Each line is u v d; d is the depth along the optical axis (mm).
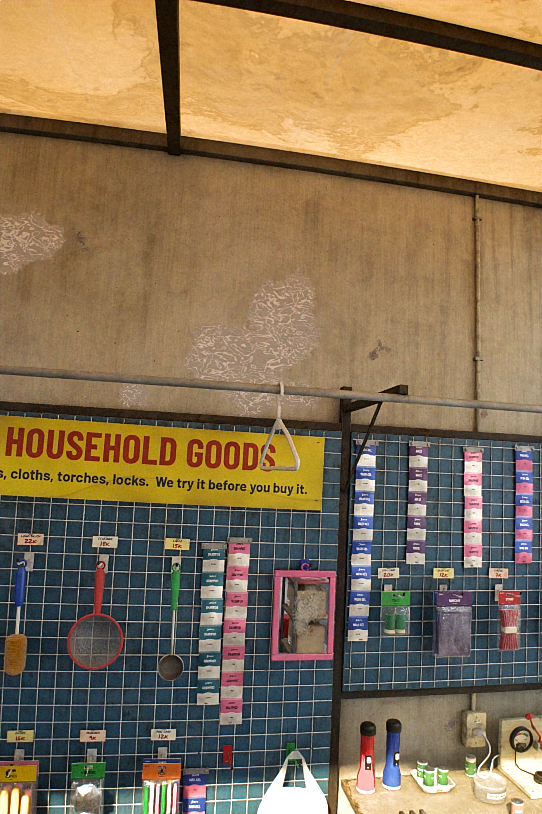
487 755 1858
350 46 1135
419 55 1147
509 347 2034
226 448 1749
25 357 1721
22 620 1592
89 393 1745
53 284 1759
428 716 1834
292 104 1438
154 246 1832
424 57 1151
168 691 1650
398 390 1394
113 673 1628
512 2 899
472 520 1877
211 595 1695
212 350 1831
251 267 1885
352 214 1975
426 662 1805
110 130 1815
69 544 1644
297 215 1936
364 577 1785
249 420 1793
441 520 1866
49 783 1558
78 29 1153
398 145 1628
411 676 1791
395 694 1786
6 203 1758
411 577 1826
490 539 1887
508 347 2034
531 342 2054
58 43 1210
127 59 1312
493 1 907
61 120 1789
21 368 1231
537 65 1111
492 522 1899
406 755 1807
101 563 1586
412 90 1277
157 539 1692
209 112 1631
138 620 1657
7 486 1619
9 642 1484
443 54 1142
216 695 1665
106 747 1601
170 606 1678
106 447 1682
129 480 1685
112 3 1069
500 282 2056
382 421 1913
